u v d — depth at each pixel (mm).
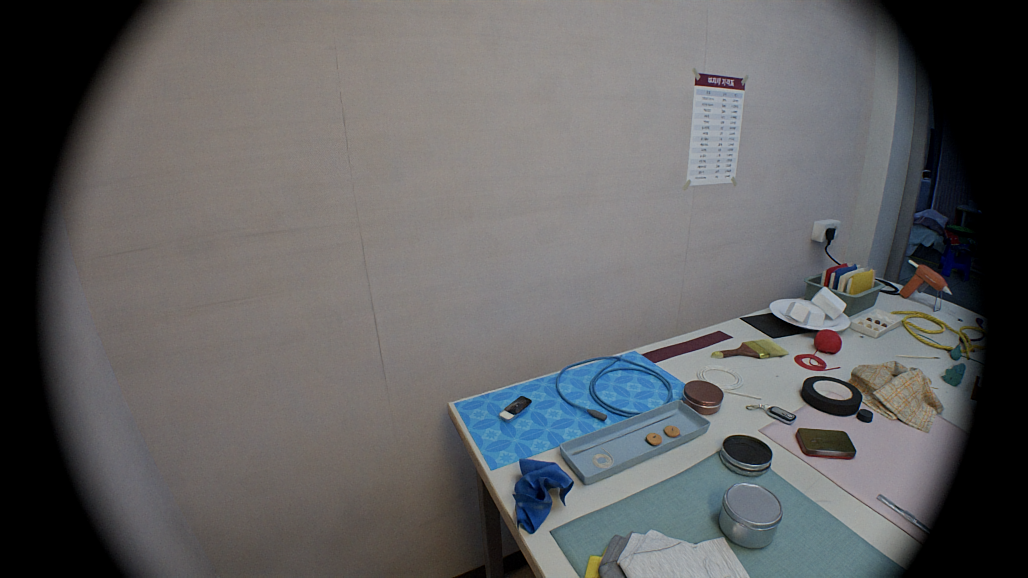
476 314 994
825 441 702
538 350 1113
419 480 1091
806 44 1167
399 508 1095
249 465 876
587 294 1119
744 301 1437
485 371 1062
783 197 1347
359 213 806
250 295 769
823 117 1311
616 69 931
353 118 744
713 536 566
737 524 537
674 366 1004
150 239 662
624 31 907
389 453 1023
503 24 795
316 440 927
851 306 1191
